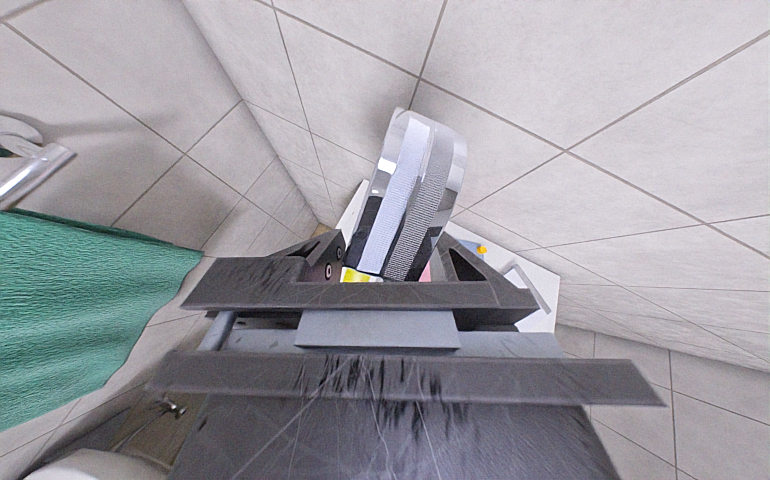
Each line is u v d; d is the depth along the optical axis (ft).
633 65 0.457
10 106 0.594
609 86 0.507
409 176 0.228
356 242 0.248
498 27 0.502
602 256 1.138
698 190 0.624
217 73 1.105
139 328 1.124
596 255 1.155
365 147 1.211
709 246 0.779
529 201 1.008
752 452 1.394
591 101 0.551
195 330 2.026
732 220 0.656
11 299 0.615
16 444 1.006
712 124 0.483
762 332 1.093
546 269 1.602
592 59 0.479
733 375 1.595
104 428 1.441
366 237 0.247
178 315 1.702
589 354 2.538
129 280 0.942
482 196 1.139
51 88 0.647
